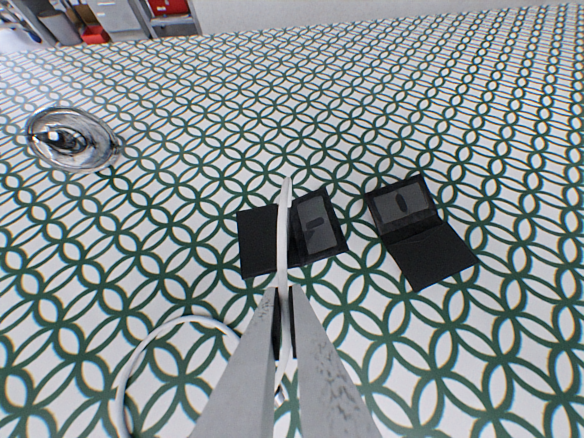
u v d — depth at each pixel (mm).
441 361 166
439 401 153
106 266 209
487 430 145
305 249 208
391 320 181
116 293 195
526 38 451
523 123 309
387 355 168
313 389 52
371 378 161
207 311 186
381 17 634
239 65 410
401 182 231
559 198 242
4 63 428
